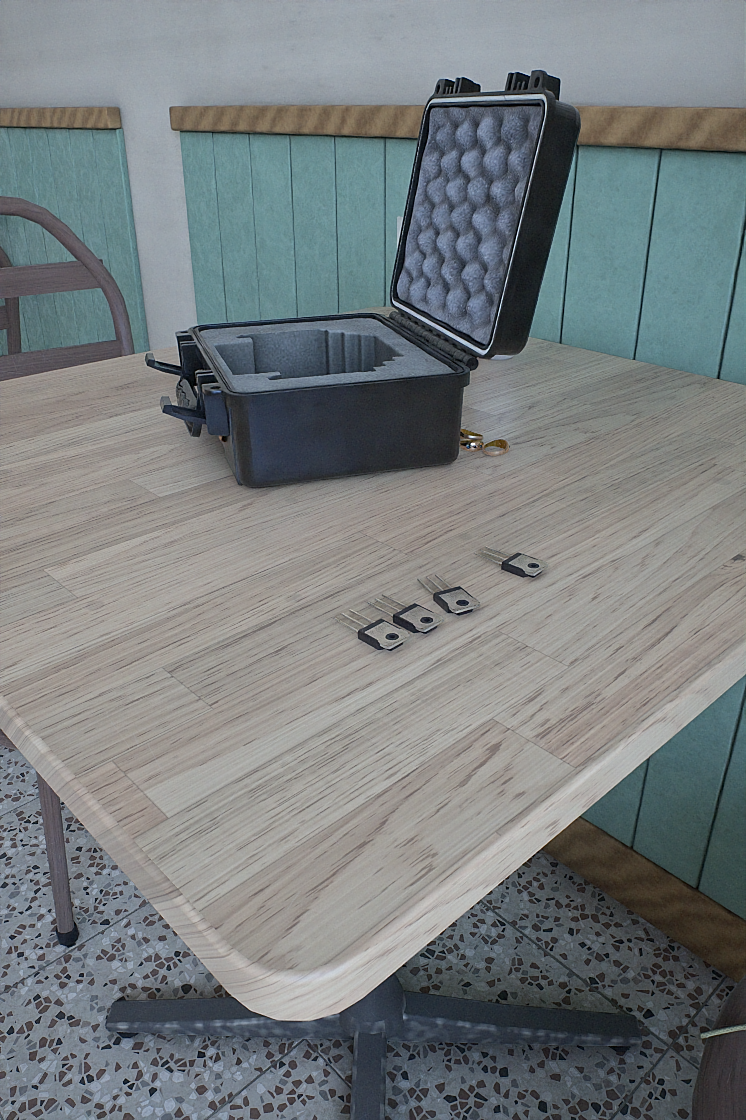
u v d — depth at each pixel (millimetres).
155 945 1118
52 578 464
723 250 794
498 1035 976
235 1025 982
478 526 520
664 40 783
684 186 801
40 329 1992
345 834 302
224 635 414
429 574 467
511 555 482
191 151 1345
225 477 588
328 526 520
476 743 344
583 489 569
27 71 1675
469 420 692
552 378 797
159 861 291
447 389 567
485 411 712
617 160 841
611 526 520
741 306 799
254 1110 932
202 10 1238
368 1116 882
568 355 870
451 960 1099
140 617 429
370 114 1033
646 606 438
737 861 1010
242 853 294
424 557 485
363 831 303
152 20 1331
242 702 368
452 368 589
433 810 312
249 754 339
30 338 2052
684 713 378
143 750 341
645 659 396
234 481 582
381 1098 896
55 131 1642
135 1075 965
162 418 698
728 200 776
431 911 279
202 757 337
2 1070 969
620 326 898
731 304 810
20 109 1688
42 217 1191
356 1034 948
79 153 1602
